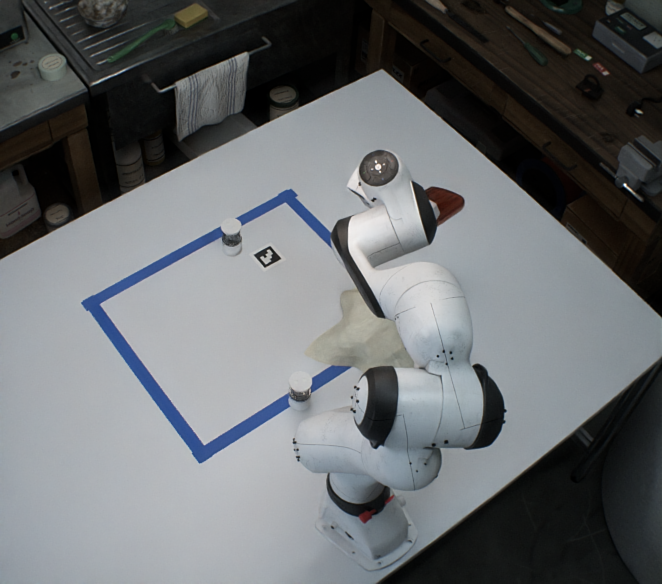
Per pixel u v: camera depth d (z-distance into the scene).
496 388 1.259
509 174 3.325
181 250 2.224
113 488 1.847
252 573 1.753
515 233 2.298
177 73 2.690
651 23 2.757
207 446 1.916
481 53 2.643
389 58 3.169
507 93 2.605
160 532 1.795
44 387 1.982
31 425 1.924
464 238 2.281
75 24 2.677
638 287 3.037
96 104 2.595
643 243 2.448
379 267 2.216
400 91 2.600
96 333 2.073
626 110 2.498
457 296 1.285
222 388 2.002
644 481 2.423
